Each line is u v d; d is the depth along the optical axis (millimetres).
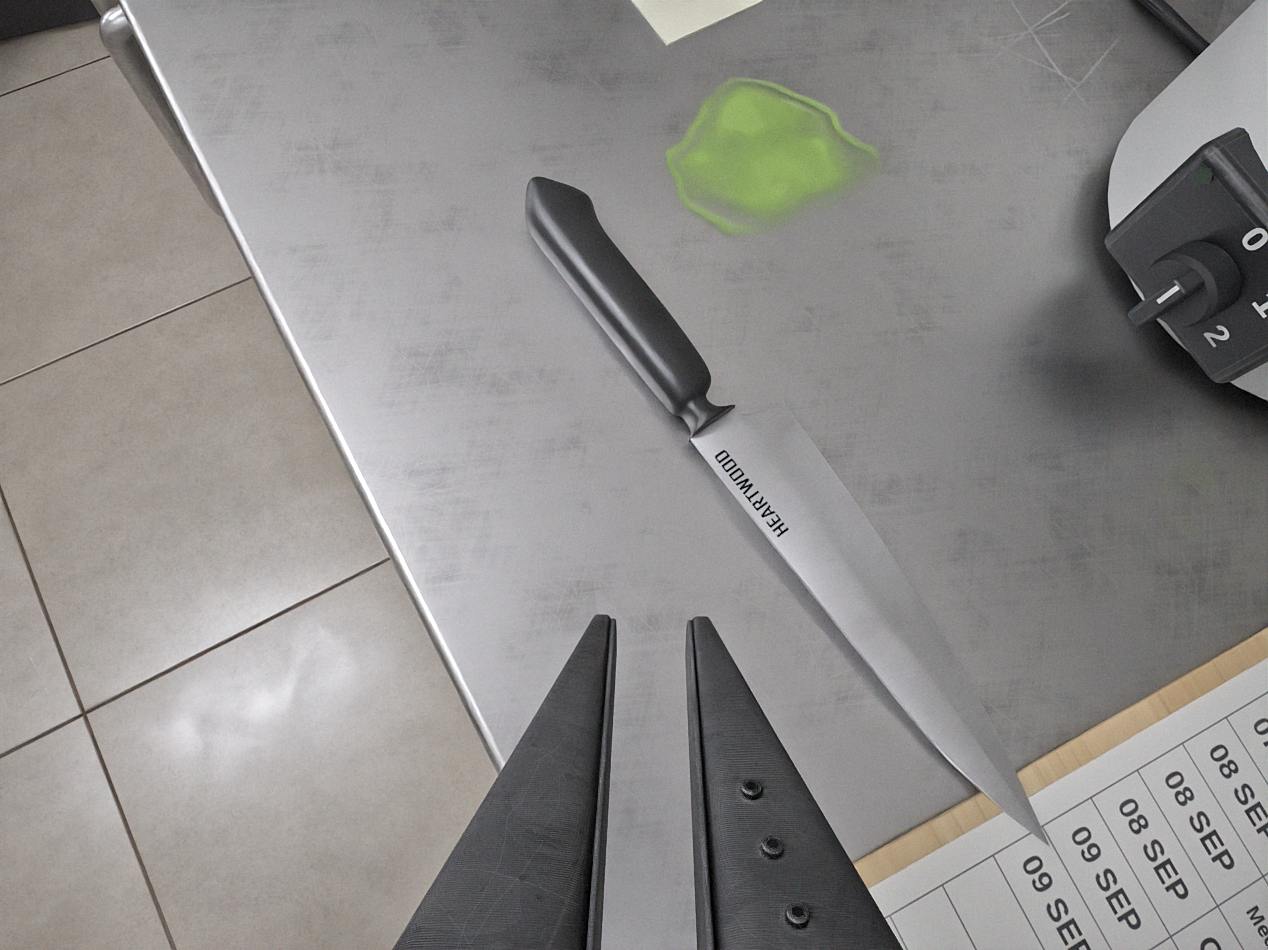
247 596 1173
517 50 397
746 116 393
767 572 329
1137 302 378
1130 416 360
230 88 380
